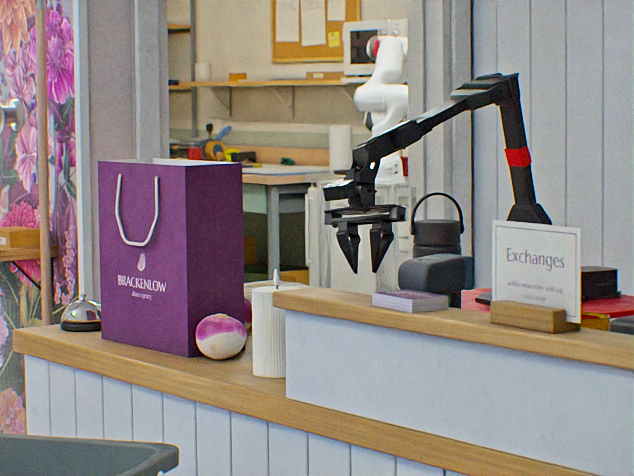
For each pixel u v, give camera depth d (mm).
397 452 2053
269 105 9239
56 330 2878
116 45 4129
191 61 9789
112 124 4137
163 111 4219
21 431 4456
